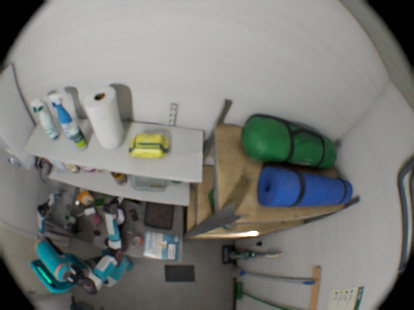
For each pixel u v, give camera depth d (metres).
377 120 0.390
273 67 0.416
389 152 0.315
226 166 0.536
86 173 0.761
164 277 1.555
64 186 1.159
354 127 0.579
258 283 1.215
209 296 1.518
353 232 0.482
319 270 0.605
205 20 0.294
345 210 0.593
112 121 0.430
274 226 0.838
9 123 0.215
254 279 1.309
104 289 1.170
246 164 0.562
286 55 0.366
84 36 0.247
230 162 0.549
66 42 0.228
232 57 0.401
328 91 0.447
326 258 0.609
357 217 0.488
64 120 0.393
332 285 0.442
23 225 0.470
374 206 0.383
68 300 0.655
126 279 1.384
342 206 0.592
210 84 0.496
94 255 1.403
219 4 0.245
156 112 0.602
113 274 1.221
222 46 0.369
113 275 1.213
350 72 0.328
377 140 0.404
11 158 0.323
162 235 1.088
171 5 0.242
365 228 0.404
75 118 0.568
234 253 1.622
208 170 0.930
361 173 0.520
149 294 1.356
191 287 1.554
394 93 0.206
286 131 0.499
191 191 1.238
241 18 0.281
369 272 0.226
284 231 1.123
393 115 0.257
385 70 0.189
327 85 0.424
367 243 0.348
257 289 1.186
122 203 1.130
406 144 0.180
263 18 0.269
